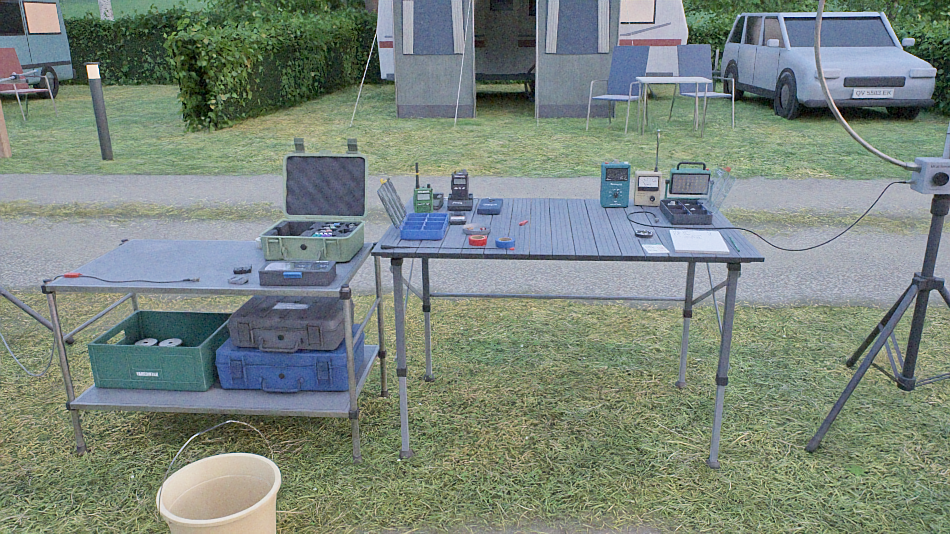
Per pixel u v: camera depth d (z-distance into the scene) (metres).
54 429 2.561
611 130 9.531
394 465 2.339
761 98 13.062
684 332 2.748
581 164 7.236
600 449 2.410
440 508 2.116
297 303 2.469
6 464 2.353
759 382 2.842
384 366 2.722
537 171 6.929
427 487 2.226
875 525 2.039
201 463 1.902
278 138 9.021
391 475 2.287
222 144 8.510
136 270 2.332
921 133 8.937
